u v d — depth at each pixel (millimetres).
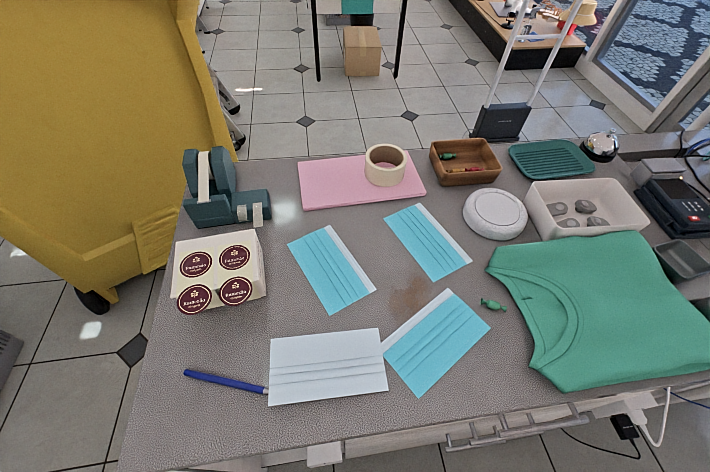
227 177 657
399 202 722
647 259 601
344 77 2843
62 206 1076
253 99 2587
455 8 3872
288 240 649
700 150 871
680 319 544
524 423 966
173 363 503
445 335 540
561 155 834
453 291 594
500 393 494
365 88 2748
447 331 545
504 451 1232
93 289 1379
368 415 469
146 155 1127
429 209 712
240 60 2954
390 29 3471
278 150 2228
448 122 2495
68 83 878
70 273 1233
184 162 631
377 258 631
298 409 471
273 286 587
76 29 819
